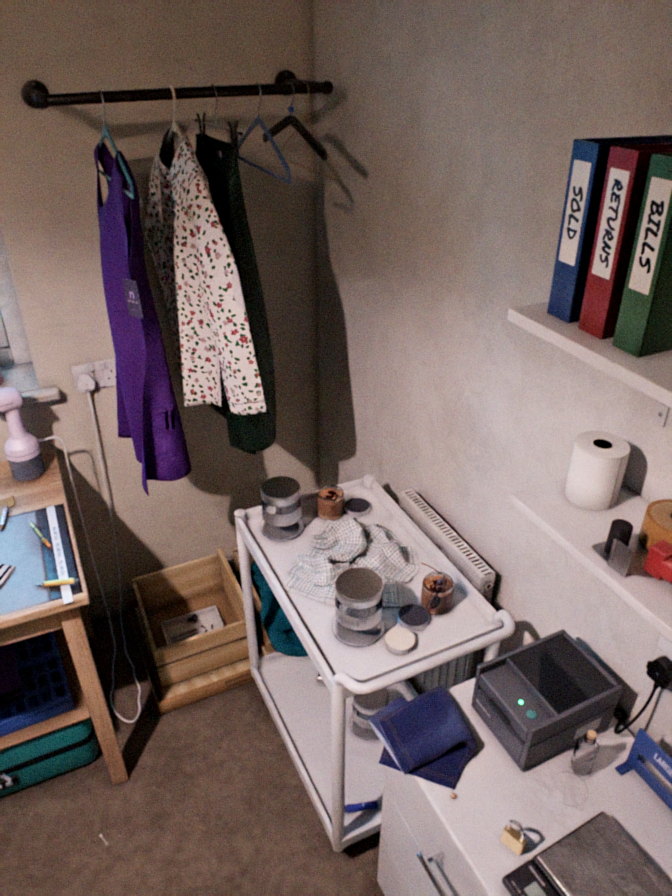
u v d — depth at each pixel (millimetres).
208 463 2374
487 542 1629
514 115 1212
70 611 1556
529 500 1137
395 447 1965
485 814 1136
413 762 1195
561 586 1404
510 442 1455
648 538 1015
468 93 1312
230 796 1886
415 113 1491
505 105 1227
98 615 2461
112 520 2280
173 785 1912
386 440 2009
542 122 1154
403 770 1193
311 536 1732
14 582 1553
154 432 1766
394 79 1534
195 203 1465
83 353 1998
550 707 1181
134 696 2177
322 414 2438
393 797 1365
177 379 2171
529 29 1127
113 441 2176
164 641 2311
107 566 2394
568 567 1369
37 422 2036
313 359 2358
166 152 1751
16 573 1579
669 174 710
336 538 1707
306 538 1758
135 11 1639
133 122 1761
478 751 1240
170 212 1675
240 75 1818
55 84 1641
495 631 1394
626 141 854
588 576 1319
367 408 2079
